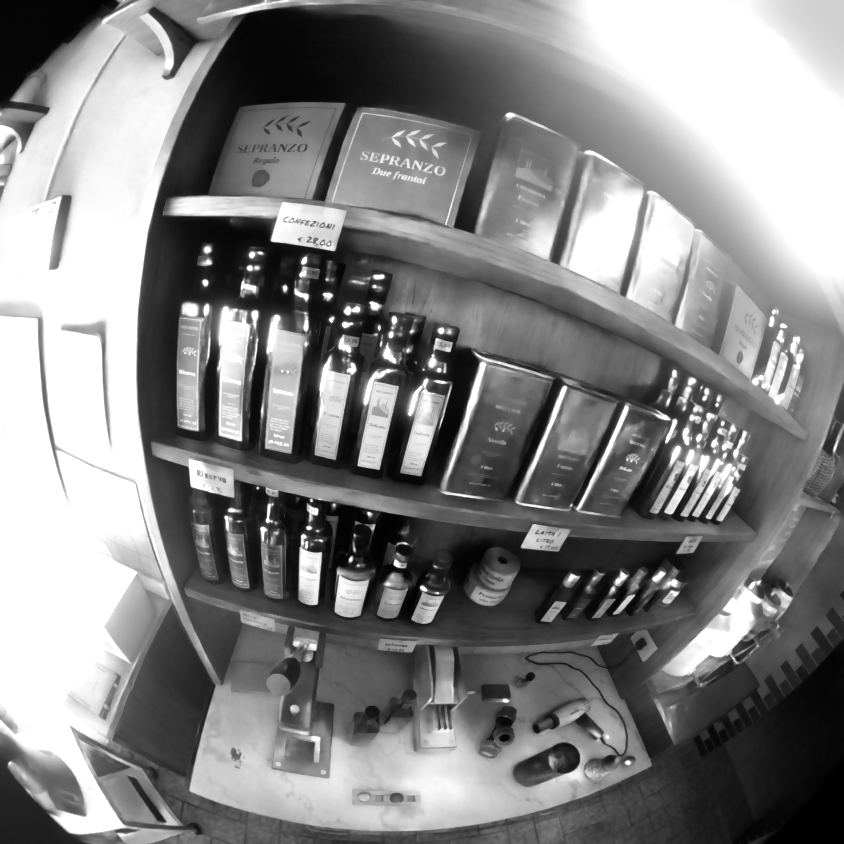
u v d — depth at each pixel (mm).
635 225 328
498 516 434
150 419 349
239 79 211
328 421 405
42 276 382
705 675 926
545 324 562
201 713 918
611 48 132
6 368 425
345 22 176
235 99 236
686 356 390
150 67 205
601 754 610
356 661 876
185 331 330
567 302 403
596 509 491
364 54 258
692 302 379
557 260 361
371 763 565
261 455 407
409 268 510
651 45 109
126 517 679
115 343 504
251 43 169
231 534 462
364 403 397
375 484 428
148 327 301
